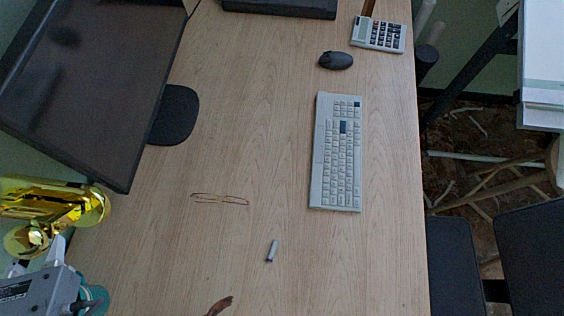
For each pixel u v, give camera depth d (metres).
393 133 0.783
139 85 0.609
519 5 0.738
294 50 0.896
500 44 0.892
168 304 0.627
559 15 0.712
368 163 0.750
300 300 0.628
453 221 0.967
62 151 0.430
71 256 0.667
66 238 0.713
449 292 0.880
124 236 0.683
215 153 0.764
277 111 0.812
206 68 0.872
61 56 0.409
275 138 0.780
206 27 0.936
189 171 0.745
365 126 0.792
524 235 0.741
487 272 1.340
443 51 1.405
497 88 1.591
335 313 0.618
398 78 0.852
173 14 0.721
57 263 0.350
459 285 0.885
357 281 0.642
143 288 0.640
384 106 0.816
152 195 0.721
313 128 0.791
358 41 0.882
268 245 0.673
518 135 1.610
